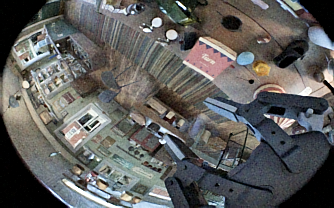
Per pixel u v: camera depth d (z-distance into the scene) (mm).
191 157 75
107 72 1682
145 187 2490
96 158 2300
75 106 2958
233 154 2558
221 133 2074
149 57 1559
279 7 127
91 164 2237
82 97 3136
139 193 2246
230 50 342
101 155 2598
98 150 2639
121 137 2962
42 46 1187
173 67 1496
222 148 2173
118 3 370
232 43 355
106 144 2892
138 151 3233
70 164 1689
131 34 1364
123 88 2717
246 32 290
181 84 1658
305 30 122
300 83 275
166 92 1975
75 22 1670
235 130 1797
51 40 1255
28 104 1722
